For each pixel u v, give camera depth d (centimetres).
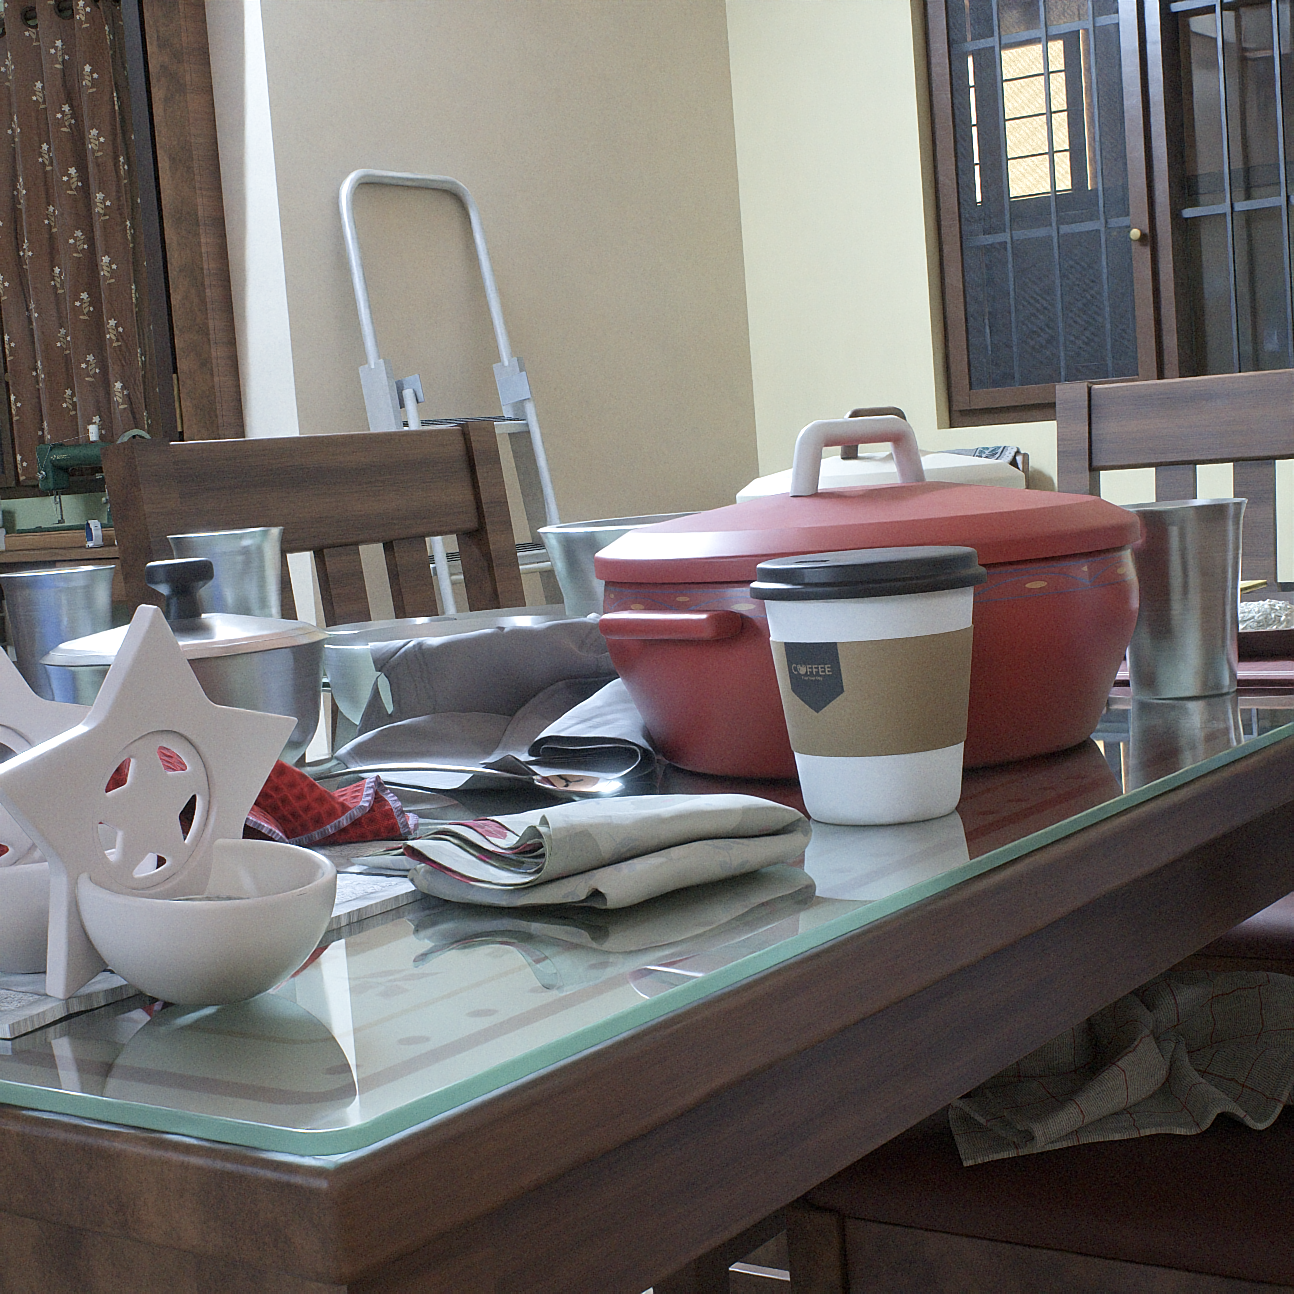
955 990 85.4
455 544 408.3
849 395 478.5
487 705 111.2
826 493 97.1
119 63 583.4
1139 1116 132.2
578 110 440.6
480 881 71.5
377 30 392.2
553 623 113.4
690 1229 70.4
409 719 107.7
